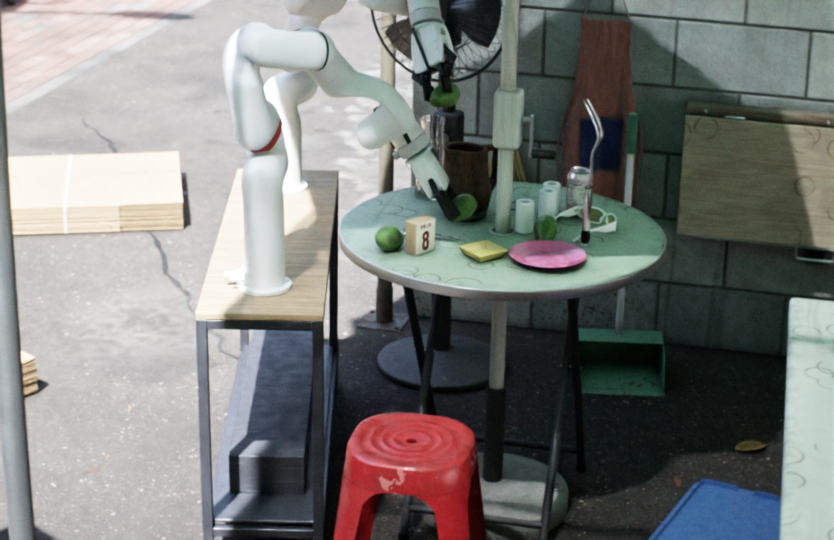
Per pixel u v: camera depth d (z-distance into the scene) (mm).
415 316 4080
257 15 9832
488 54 5138
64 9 9950
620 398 4927
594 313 5335
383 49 5117
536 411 4834
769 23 4890
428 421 3732
